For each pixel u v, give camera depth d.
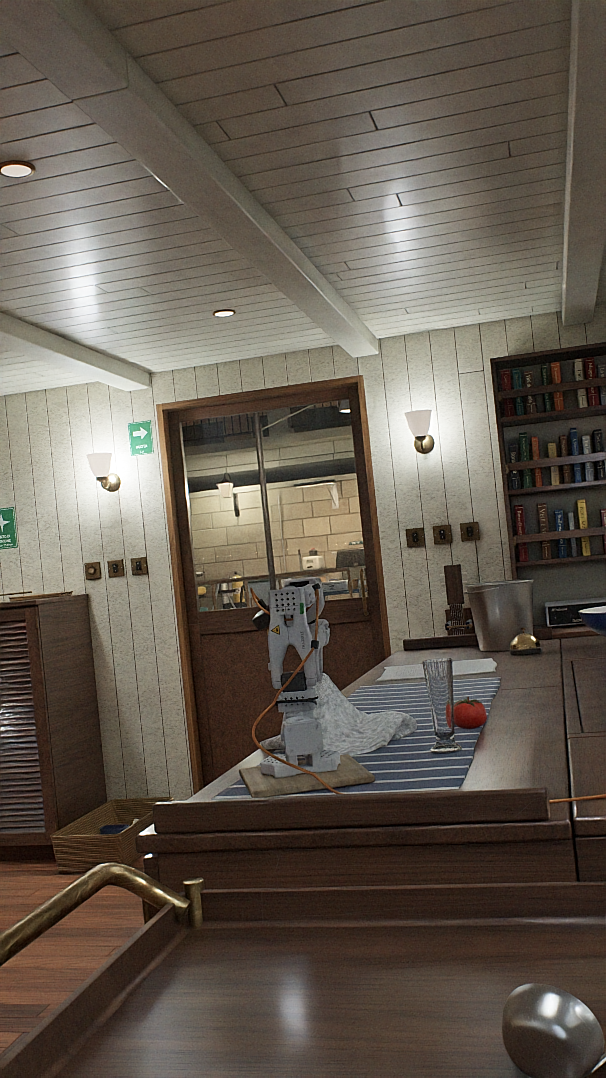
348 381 4.508
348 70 2.002
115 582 4.785
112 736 4.795
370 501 4.489
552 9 1.849
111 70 1.775
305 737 1.342
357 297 3.741
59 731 4.421
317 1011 0.800
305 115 2.184
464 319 4.272
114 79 1.806
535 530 4.305
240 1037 0.769
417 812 1.088
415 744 1.545
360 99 2.134
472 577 4.384
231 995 0.847
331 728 1.603
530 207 2.933
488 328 4.359
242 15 1.766
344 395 4.569
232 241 2.754
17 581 4.907
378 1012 0.788
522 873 1.067
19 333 3.581
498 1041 0.723
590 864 1.058
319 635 1.599
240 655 4.703
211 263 3.157
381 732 1.567
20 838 4.358
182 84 1.992
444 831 1.081
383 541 4.476
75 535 4.832
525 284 3.841
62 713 4.464
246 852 1.140
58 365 4.065
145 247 2.944
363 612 4.556
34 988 2.989
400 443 4.455
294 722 1.349
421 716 1.806
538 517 4.302
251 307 3.733
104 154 2.280
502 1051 0.708
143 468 4.746
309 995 0.831
